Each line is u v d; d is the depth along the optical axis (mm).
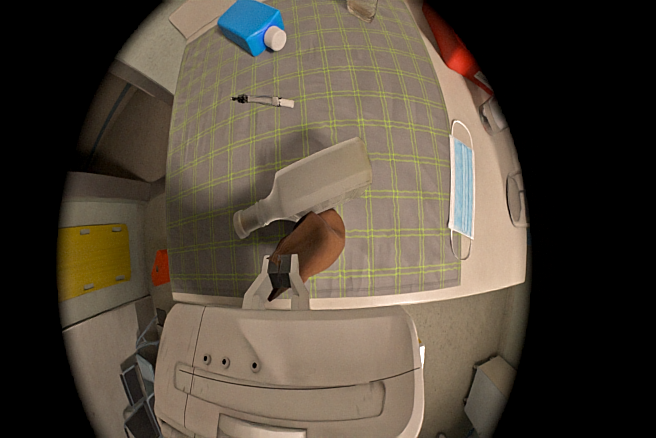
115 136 1677
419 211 197
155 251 1492
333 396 81
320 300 241
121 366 1032
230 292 271
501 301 772
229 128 243
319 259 211
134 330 1283
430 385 1021
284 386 88
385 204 208
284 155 230
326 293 238
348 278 229
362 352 89
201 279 283
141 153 1461
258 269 256
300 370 89
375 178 207
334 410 77
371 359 86
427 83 164
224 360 93
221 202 259
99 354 791
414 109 178
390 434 58
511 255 146
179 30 207
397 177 199
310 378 86
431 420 1033
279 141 229
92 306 819
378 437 59
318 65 202
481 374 741
